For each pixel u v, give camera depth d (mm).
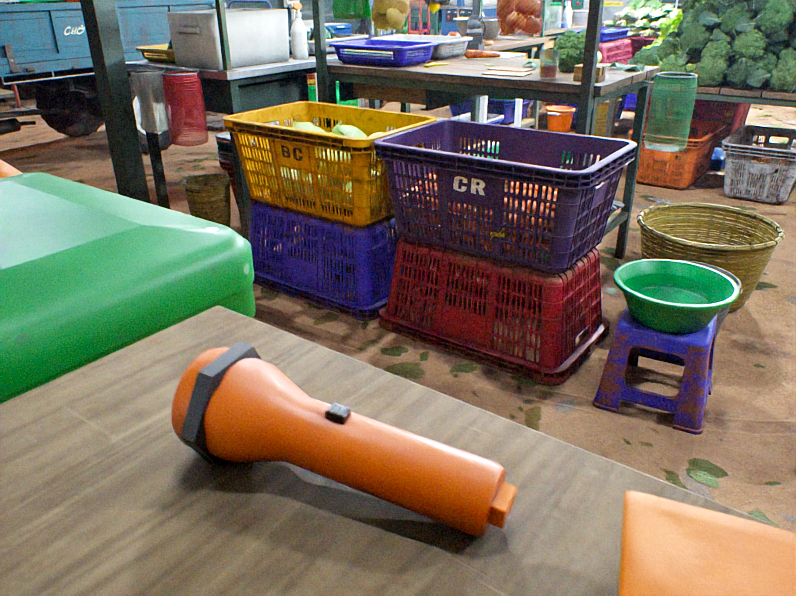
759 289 2602
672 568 263
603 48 5048
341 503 360
